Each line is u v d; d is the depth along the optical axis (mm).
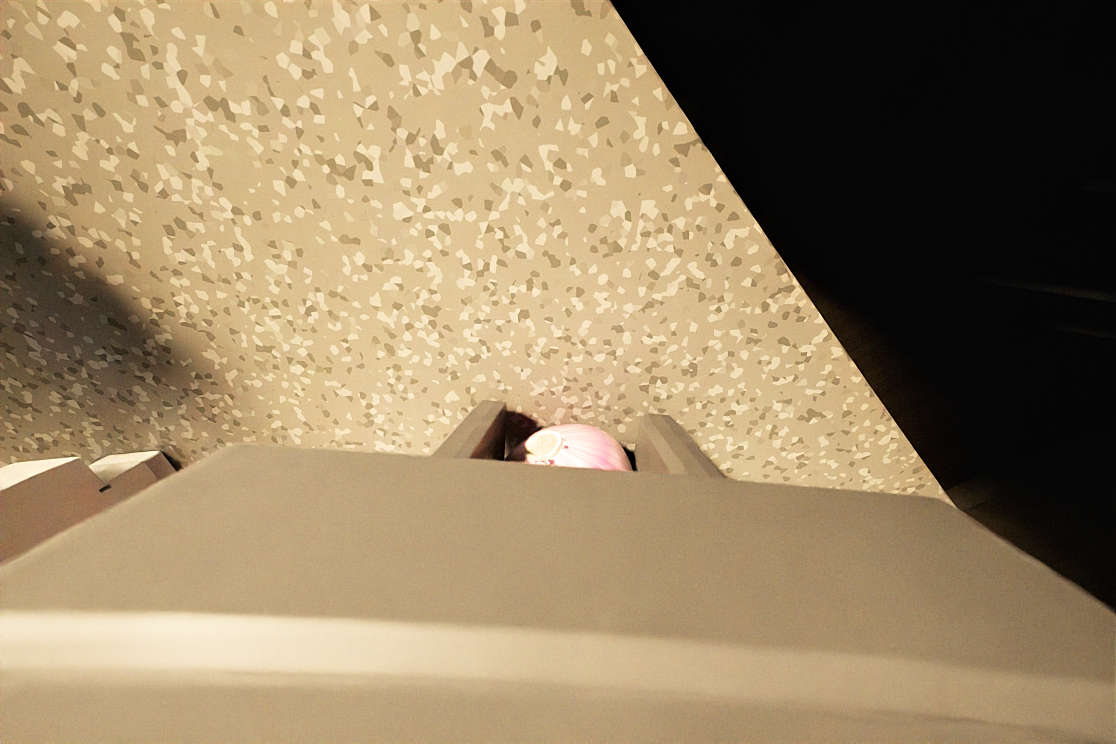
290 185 90
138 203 92
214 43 78
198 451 126
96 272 100
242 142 86
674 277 97
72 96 83
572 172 87
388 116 83
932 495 127
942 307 1011
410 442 123
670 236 92
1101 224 916
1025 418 1155
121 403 118
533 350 107
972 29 766
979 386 1112
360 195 90
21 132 87
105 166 89
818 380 109
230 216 93
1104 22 737
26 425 123
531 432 120
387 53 78
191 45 79
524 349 107
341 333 106
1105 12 743
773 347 105
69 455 128
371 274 99
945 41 774
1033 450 1206
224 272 99
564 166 86
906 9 753
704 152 84
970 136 843
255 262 98
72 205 93
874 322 1034
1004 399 1129
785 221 926
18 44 80
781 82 805
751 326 102
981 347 1059
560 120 82
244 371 112
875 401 112
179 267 99
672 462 79
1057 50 779
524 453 96
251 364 111
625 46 77
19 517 97
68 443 126
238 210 92
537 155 85
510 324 104
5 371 114
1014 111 822
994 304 1005
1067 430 1170
